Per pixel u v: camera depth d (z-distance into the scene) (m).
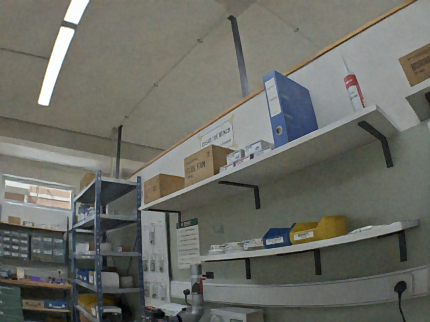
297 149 0.905
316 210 1.038
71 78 2.356
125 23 1.839
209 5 1.753
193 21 1.893
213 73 2.513
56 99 2.637
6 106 2.584
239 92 2.831
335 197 0.980
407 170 0.760
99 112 2.989
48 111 2.830
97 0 1.587
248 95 1.454
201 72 2.489
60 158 4.158
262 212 1.263
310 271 0.997
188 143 1.862
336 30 1.957
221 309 1.152
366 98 0.924
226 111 1.580
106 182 2.275
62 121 3.079
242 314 1.015
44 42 1.852
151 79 2.530
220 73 2.518
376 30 0.893
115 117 3.129
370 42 0.917
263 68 2.466
